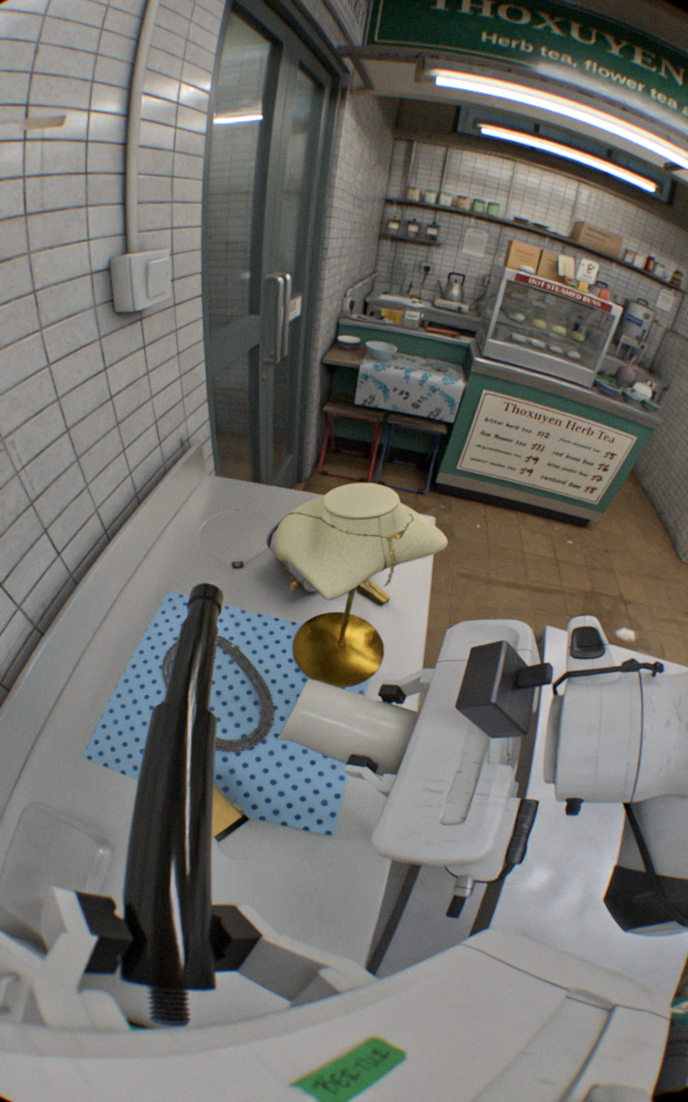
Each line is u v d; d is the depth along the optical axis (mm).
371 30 454
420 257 2511
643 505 2518
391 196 2152
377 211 2049
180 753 100
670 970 174
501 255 2339
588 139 708
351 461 2428
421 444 2358
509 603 1760
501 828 180
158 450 687
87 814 367
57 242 283
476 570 1887
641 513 2436
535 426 1795
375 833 202
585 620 243
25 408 356
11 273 251
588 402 1622
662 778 143
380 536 362
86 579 520
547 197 1850
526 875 346
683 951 193
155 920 54
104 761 422
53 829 339
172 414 697
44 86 102
